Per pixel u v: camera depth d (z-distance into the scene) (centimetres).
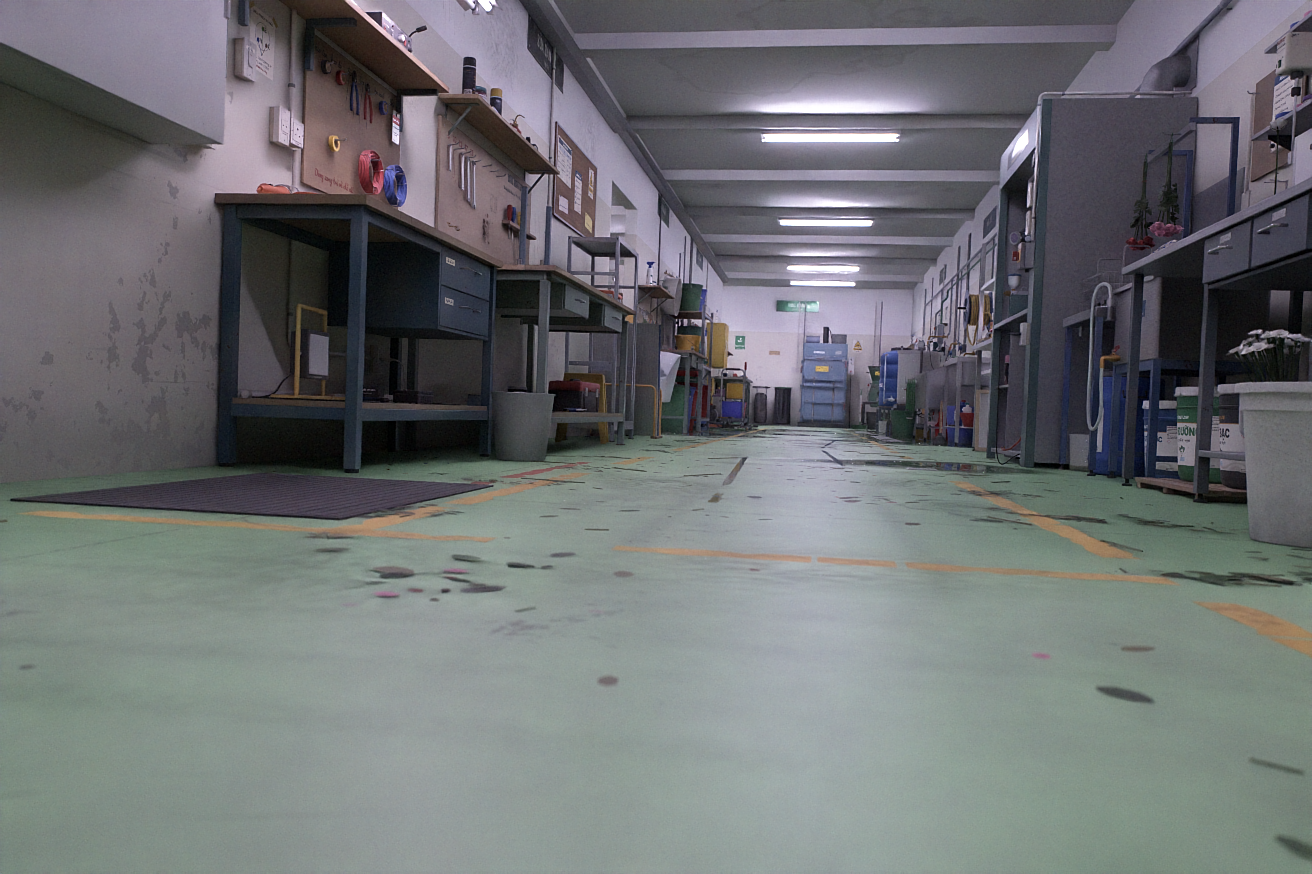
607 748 69.0
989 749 71.9
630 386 810.4
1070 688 89.5
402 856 51.4
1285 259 280.5
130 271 277.9
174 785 59.5
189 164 301.6
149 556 140.9
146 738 67.3
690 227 1361.1
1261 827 59.6
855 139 926.6
